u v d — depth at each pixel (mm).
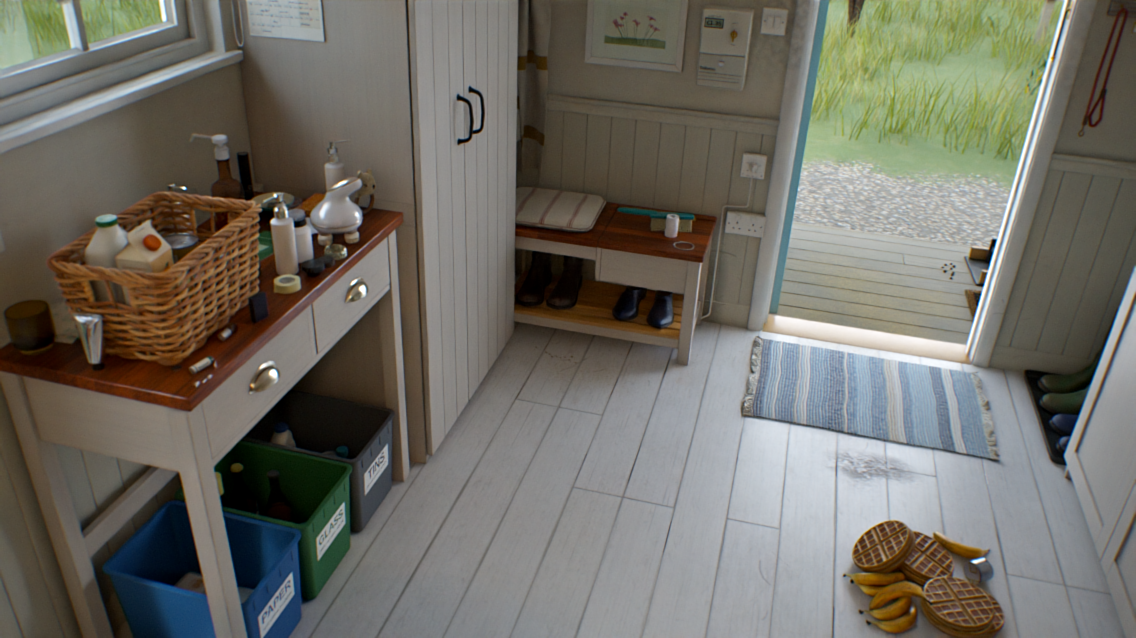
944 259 4341
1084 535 2634
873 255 4345
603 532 2582
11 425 1789
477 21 2573
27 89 1787
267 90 2361
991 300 3343
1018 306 3330
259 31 2284
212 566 1806
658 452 2920
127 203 2027
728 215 3440
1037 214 3160
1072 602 2397
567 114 3455
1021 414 3186
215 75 2259
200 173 2266
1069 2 2878
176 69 2117
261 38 2296
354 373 2731
